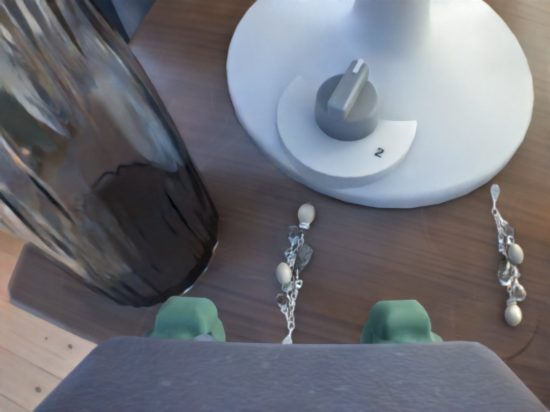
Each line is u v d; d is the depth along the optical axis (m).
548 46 0.284
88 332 0.234
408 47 0.234
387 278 0.235
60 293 0.243
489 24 0.267
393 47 0.233
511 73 0.253
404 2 0.209
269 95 0.255
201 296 0.238
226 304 0.236
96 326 0.235
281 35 0.265
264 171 0.261
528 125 0.248
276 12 0.277
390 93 0.238
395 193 0.235
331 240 0.244
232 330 0.231
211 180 0.262
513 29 0.291
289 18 0.269
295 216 0.251
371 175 0.228
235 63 0.271
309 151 0.234
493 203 0.242
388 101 0.238
